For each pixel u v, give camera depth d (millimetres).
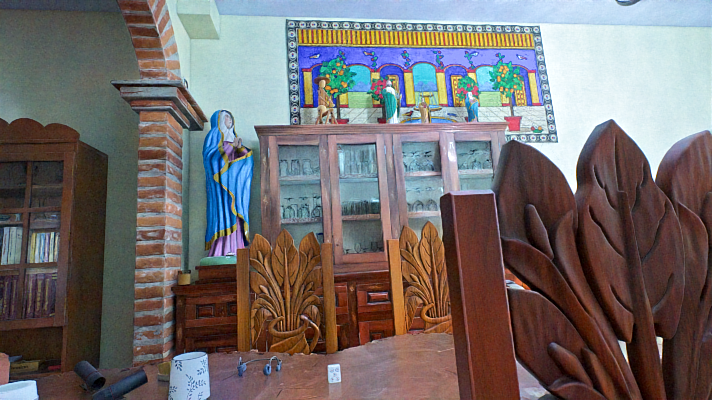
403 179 2581
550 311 429
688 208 478
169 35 2274
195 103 2391
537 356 422
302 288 1781
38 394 979
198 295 2157
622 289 446
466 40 3127
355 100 2907
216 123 2454
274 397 844
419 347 1198
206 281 2232
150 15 2023
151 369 1146
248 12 2872
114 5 2706
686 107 3321
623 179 474
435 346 1198
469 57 3103
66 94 2630
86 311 2246
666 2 3091
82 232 2239
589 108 3186
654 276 455
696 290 455
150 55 2162
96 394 842
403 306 1821
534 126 3078
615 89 3253
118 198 2561
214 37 2814
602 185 466
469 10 3022
